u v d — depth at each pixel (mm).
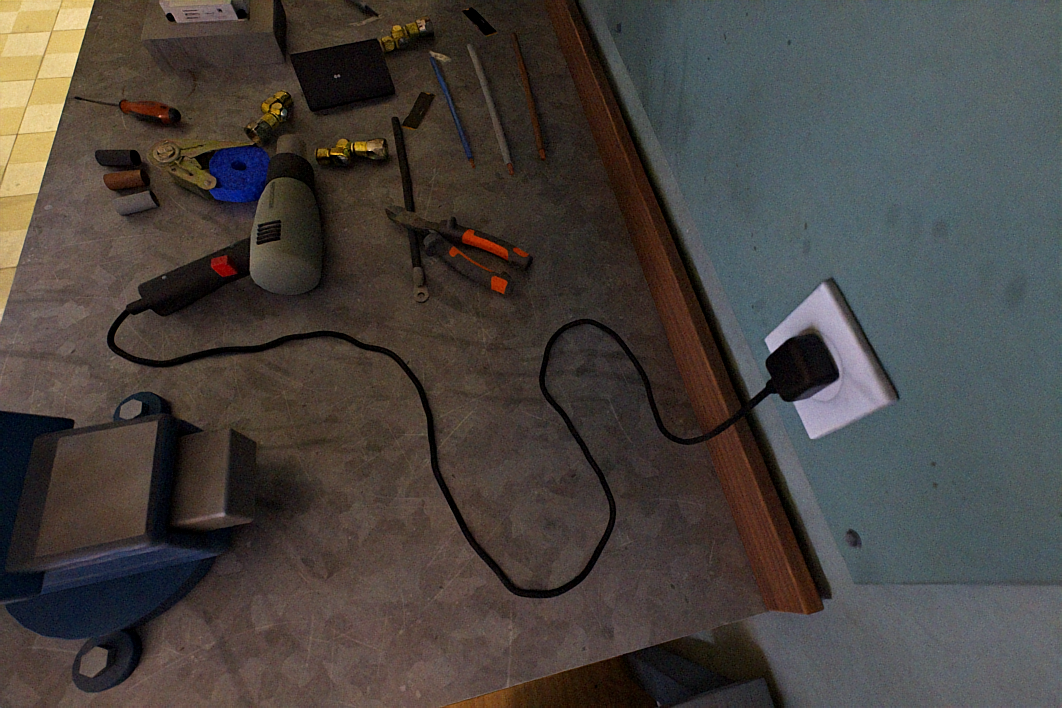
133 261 569
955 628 295
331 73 685
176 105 683
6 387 494
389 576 444
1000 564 241
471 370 539
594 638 434
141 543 328
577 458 505
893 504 300
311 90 682
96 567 351
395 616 431
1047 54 190
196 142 600
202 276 524
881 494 308
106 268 562
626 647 433
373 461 488
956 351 245
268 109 666
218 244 587
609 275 609
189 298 529
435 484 483
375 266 590
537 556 461
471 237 595
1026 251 208
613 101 650
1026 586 251
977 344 234
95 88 686
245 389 511
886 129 262
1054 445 210
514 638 430
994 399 231
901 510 295
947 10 222
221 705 394
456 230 596
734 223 417
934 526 274
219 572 436
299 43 761
